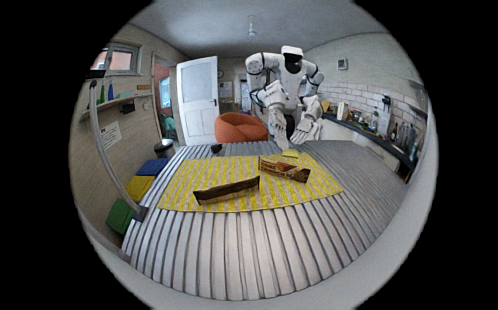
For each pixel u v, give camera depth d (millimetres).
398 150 355
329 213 250
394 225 71
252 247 201
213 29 970
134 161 842
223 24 872
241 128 2016
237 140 1761
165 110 2820
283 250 190
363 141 700
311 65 519
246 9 543
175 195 303
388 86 439
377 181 318
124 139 671
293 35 1173
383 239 72
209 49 1777
